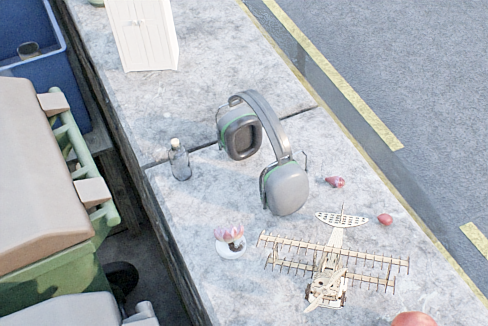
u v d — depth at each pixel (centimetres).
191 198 112.1
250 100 98.7
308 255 102.1
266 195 103.0
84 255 106.2
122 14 125.6
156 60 135.5
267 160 117.3
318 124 123.1
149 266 212.7
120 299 192.5
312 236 104.6
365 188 111.3
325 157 117.0
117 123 181.7
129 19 126.6
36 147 113.0
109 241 221.0
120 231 224.6
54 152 113.9
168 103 130.4
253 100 98.6
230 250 102.5
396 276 98.3
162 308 201.2
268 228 106.4
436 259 100.2
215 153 119.5
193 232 106.9
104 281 121.6
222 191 112.8
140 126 126.0
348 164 115.5
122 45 132.0
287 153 97.8
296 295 97.3
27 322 86.7
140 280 209.0
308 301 96.4
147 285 207.5
